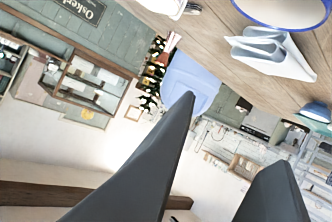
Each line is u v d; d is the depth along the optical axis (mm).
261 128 4415
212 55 813
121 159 5520
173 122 59
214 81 1893
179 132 58
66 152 4631
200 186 5546
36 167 4176
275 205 74
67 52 1915
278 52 409
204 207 5324
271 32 460
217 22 541
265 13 240
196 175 5703
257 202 80
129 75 2326
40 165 4310
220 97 5216
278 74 575
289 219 68
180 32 733
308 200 4110
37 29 1758
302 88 711
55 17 1802
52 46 1854
